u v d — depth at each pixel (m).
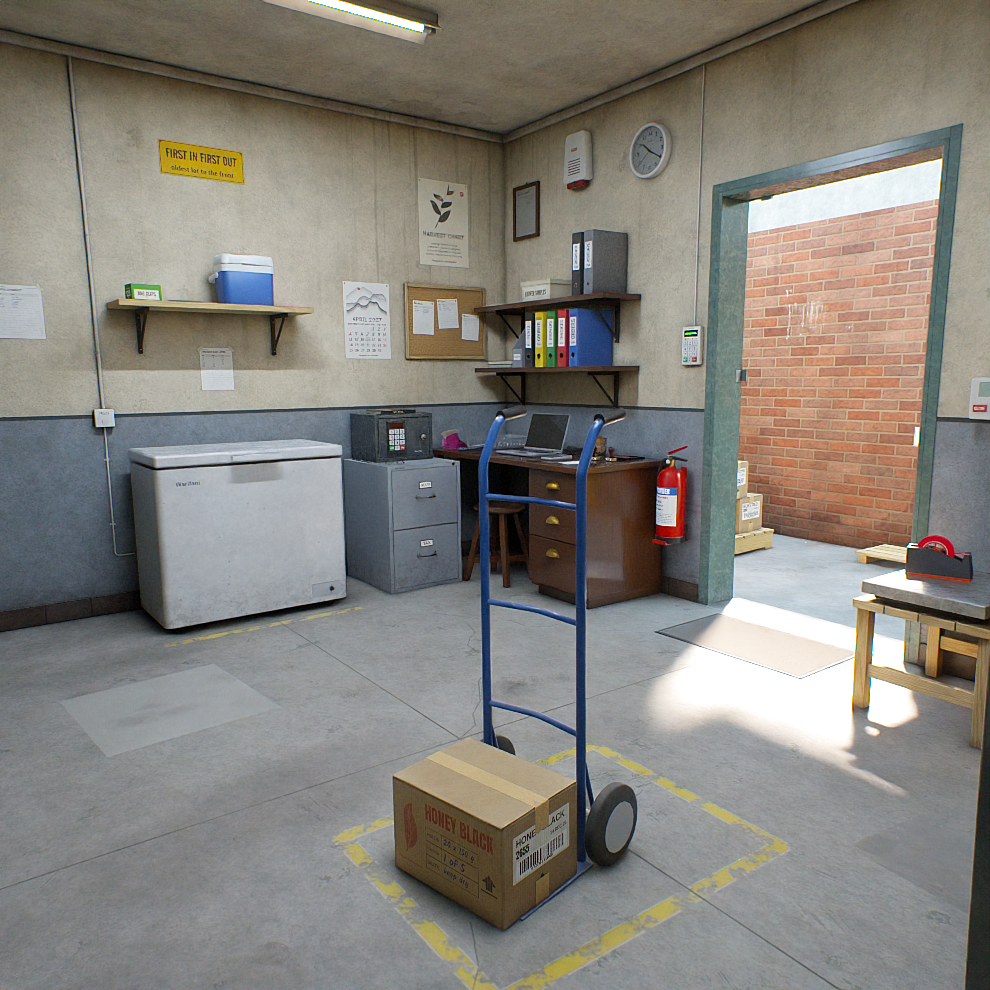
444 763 2.037
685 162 4.092
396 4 3.373
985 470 3.099
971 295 3.081
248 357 4.461
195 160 4.186
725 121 3.881
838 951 1.737
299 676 3.307
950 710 2.940
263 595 4.049
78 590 4.114
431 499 4.595
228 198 4.302
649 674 3.291
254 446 4.138
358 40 3.746
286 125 4.432
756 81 3.729
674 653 3.533
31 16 3.524
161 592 3.801
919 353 5.109
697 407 4.177
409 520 4.528
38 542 3.985
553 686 3.173
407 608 4.242
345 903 1.897
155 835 2.188
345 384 4.812
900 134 3.237
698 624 3.918
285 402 4.613
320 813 2.280
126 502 4.192
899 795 2.359
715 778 2.455
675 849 2.096
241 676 3.316
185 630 3.921
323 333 4.694
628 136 4.382
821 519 5.763
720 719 2.866
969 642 3.147
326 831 2.191
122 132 3.984
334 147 4.601
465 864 1.845
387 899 1.909
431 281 5.063
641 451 4.526
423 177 4.945
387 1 3.349
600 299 4.381
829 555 5.372
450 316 5.157
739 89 3.804
